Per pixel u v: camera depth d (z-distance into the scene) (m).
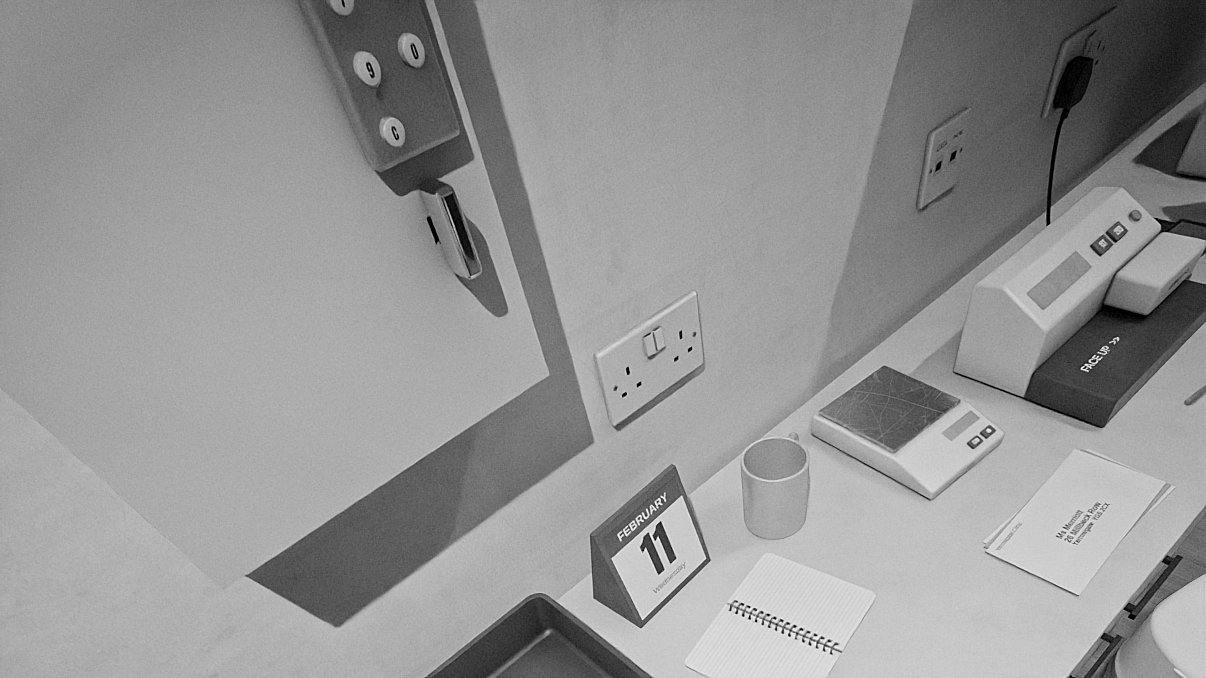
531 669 0.754
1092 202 0.901
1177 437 0.825
